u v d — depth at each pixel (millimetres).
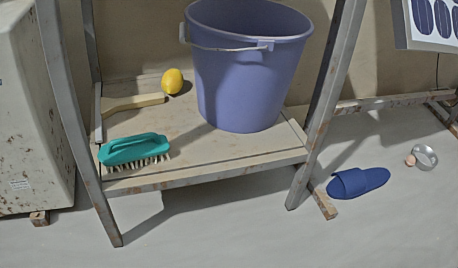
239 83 580
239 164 618
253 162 626
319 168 941
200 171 596
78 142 442
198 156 625
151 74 858
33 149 546
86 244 671
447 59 1331
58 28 318
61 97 381
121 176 566
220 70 571
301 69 1075
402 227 773
